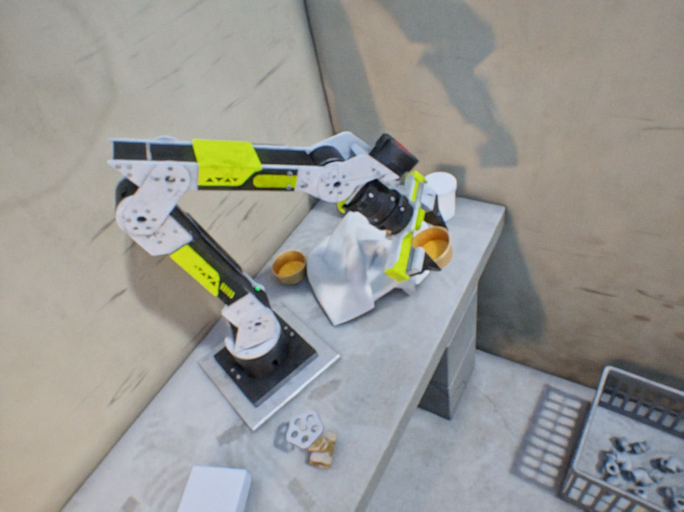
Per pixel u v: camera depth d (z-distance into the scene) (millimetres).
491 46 822
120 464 788
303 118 1046
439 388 1264
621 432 1268
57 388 698
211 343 931
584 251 1036
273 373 828
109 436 806
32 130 578
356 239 978
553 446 1280
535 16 753
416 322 882
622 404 1268
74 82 606
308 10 951
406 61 925
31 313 636
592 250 1023
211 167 551
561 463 1247
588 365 1303
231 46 817
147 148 570
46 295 648
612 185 893
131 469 778
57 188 624
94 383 753
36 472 701
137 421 839
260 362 798
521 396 1392
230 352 875
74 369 715
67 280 669
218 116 834
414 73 935
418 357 831
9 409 642
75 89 610
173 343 882
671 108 747
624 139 820
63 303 673
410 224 713
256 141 935
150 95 707
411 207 723
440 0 809
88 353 730
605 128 823
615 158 853
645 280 1008
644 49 708
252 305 729
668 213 875
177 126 764
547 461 1257
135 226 566
